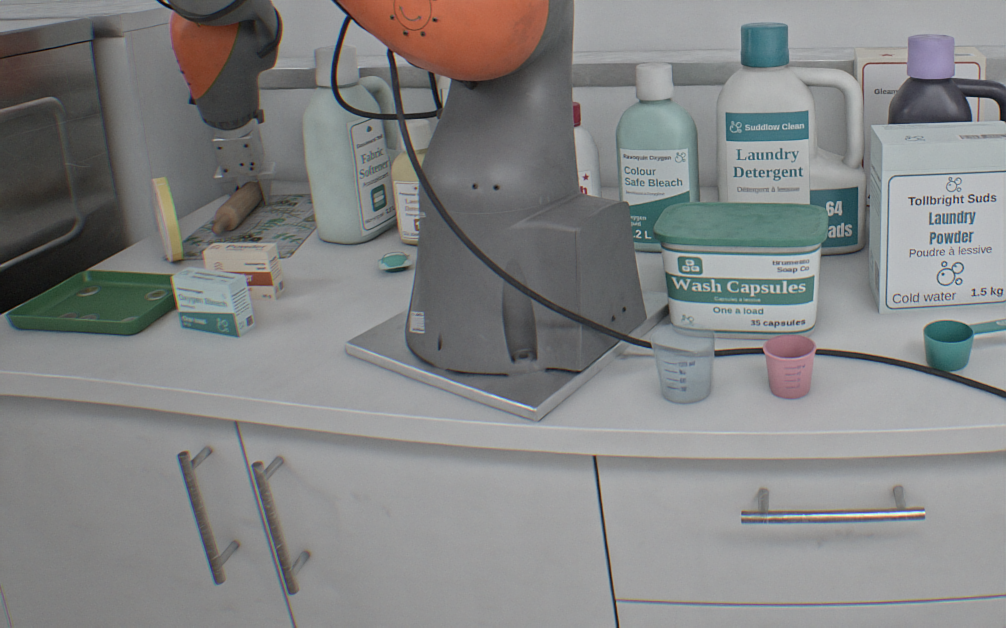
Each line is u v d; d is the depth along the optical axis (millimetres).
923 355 849
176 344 821
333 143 1109
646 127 1104
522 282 802
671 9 1502
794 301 881
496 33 738
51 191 1049
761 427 729
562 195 839
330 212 1129
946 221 930
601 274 820
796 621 791
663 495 763
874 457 751
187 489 734
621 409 757
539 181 817
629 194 1124
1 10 1357
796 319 886
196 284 846
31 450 784
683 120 1113
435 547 785
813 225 903
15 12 1295
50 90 1054
